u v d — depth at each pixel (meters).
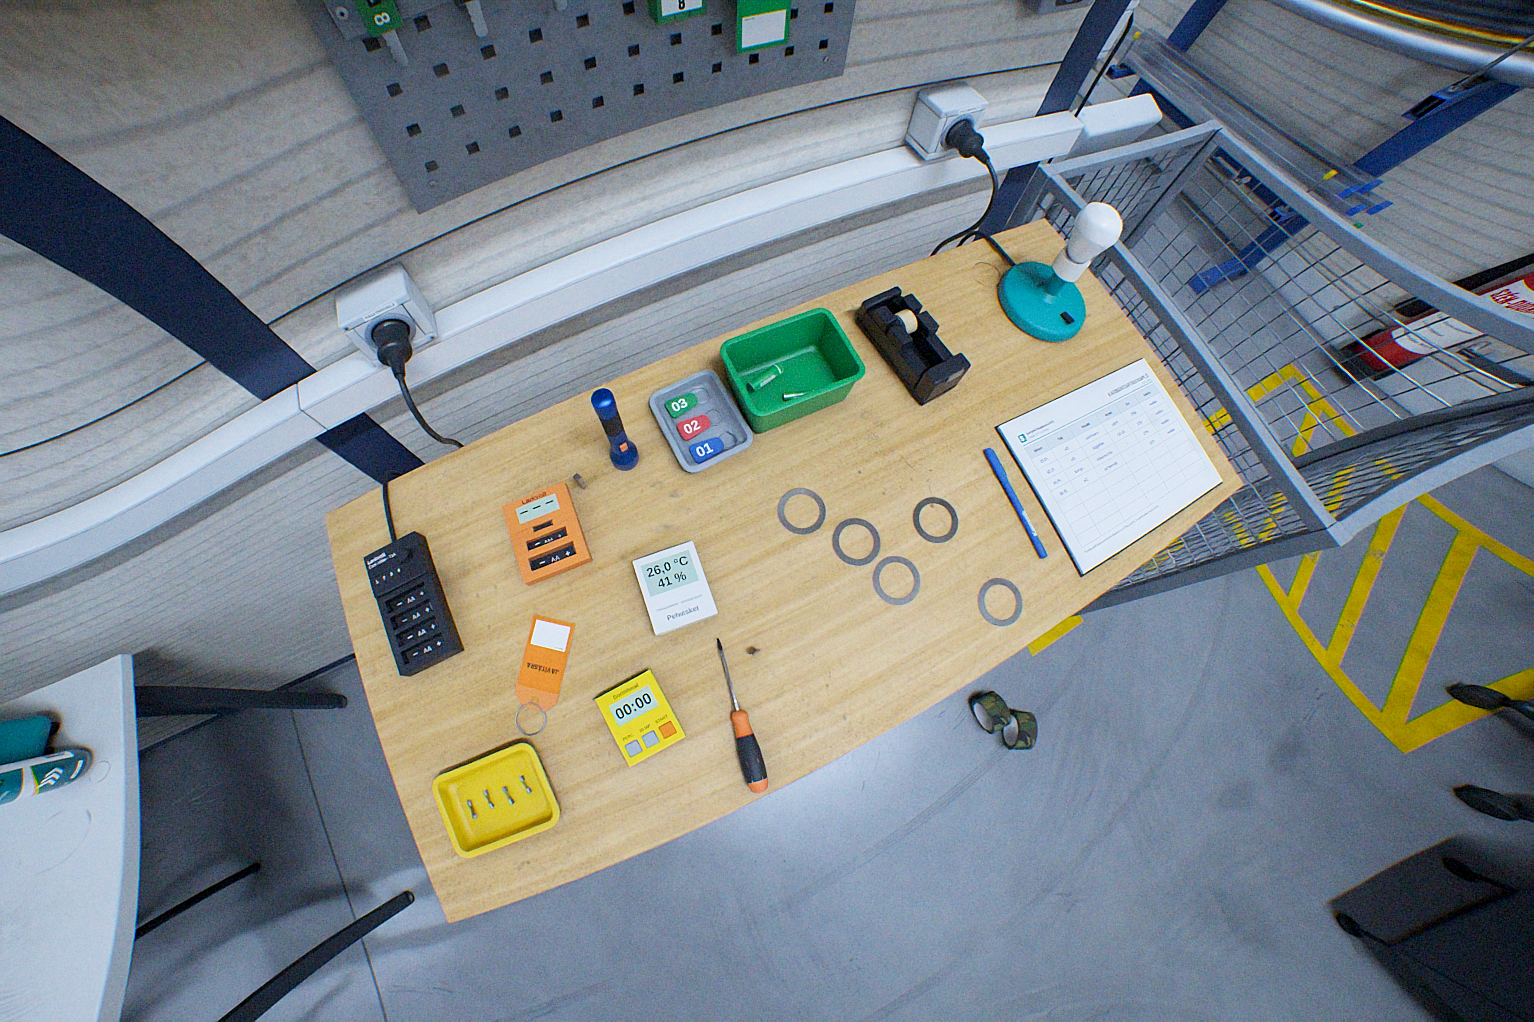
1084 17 0.545
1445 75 1.428
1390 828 1.232
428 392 0.683
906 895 1.235
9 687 0.755
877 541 0.635
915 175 0.659
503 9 0.323
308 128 0.340
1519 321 0.737
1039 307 0.718
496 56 0.353
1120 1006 1.109
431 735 0.567
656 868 1.276
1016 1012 1.113
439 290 0.552
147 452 0.502
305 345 0.517
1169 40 1.757
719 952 1.199
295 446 0.581
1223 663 1.393
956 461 0.667
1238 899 1.178
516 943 1.202
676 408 0.688
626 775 0.555
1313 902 1.176
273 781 1.328
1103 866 1.225
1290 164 1.525
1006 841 1.268
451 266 0.533
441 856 0.522
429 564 0.617
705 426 0.679
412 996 1.144
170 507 0.540
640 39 0.390
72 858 0.645
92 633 0.724
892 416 0.689
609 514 0.652
